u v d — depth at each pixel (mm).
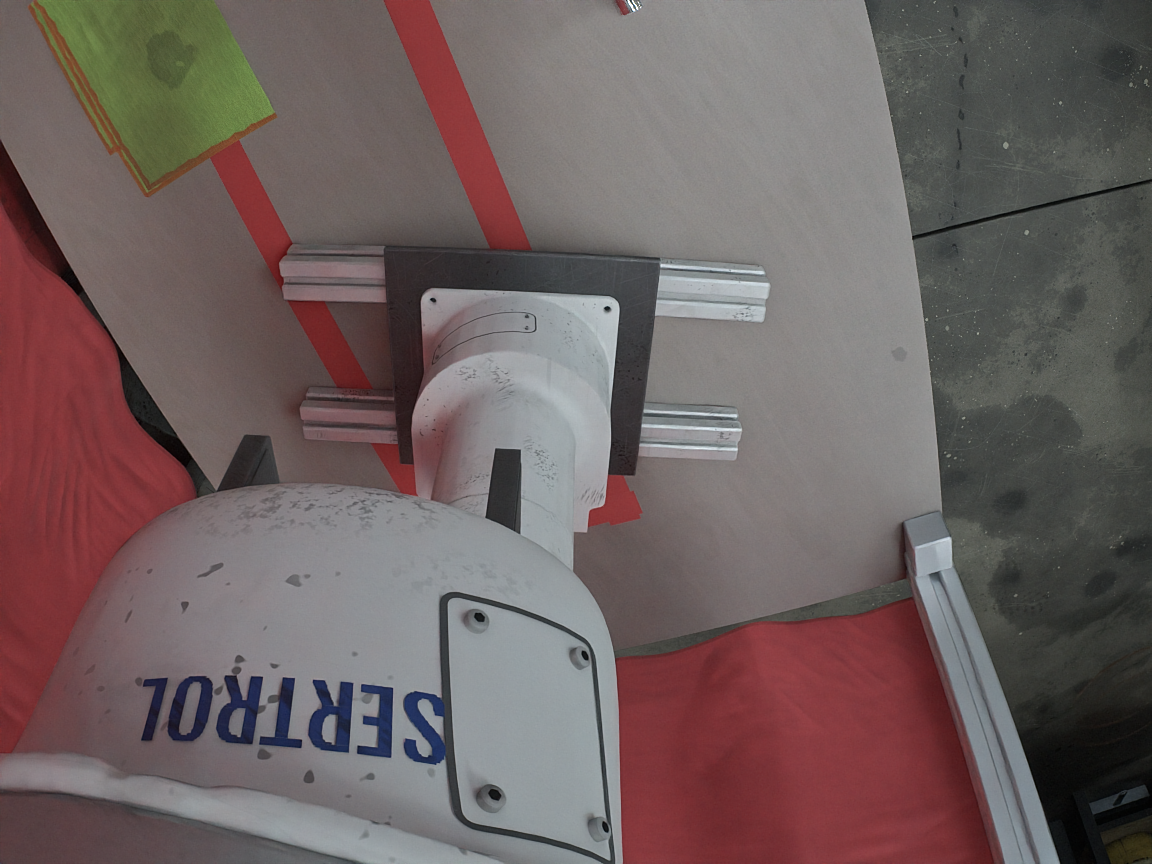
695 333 609
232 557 88
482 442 457
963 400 1605
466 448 458
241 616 81
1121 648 2131
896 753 657
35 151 513
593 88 505
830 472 685
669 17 477
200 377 632
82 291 664
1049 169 1309
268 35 478
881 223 555
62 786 51
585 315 554
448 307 550
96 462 593
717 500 703
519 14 477
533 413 483
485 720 80
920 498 703
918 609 721
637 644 813
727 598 774
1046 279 1439
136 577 89
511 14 477
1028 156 1298
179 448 1426
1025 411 1620
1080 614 2021
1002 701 583
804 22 476
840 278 581
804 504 706
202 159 525
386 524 96
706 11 474
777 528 722
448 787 71
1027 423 1638
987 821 533
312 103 507
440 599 89
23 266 550
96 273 575
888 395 639
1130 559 1899
